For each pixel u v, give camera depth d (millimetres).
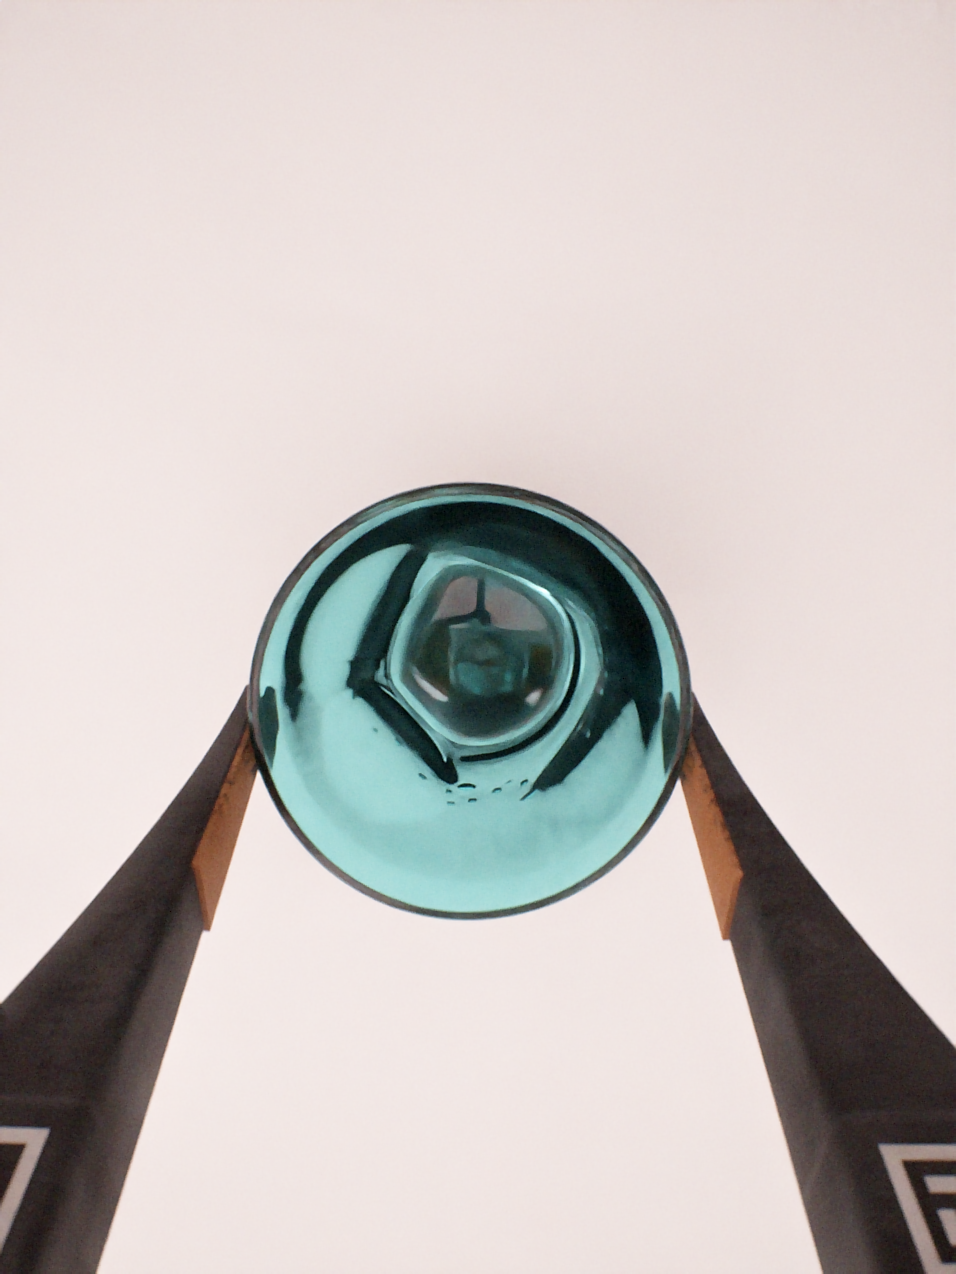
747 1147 289
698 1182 290
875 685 275
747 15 259
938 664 274
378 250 268
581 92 263
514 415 271
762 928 138
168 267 270
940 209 263
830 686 275
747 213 264
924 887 280
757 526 272
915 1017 121
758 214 264
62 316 273
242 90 265
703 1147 289
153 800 285
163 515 277
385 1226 295
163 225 269
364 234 268
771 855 150
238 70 265
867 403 268
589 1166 291
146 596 279
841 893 281
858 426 269
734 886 149
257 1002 289
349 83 264
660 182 264
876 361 267
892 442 269
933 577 272
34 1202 99
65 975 126
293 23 263
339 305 270
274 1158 294
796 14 259
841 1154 107
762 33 260
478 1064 289
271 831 284
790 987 127
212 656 280
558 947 285
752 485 271
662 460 271
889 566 272
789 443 270
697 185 264
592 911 284
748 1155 289
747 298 266
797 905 140
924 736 276
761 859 149
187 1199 296
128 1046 120
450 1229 294
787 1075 125
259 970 288
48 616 280
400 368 271
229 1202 296
